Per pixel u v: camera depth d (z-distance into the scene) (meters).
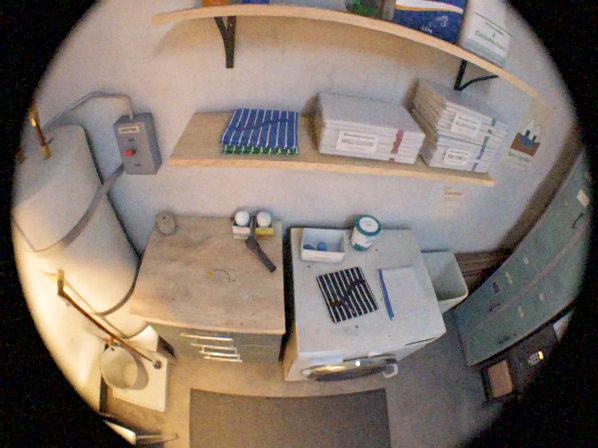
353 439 1.092
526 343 0.992
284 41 0.649
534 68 0.629
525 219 1.371
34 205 0.424
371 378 1.424
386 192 1.100
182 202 1.061
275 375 1.402
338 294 0.952
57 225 0.523
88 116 0.703
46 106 0.602
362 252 1.116
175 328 0.904
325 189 1.067
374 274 1.041
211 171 0.962
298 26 0.618
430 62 0.693
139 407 1.023
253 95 0.767
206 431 1.034
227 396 1.245
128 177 0.935
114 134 0.785
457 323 1.720
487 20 0.401
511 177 1.075
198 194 1.037
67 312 0.879
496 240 1.502
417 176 0.685
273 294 0.913
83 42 0.493
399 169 0.668
